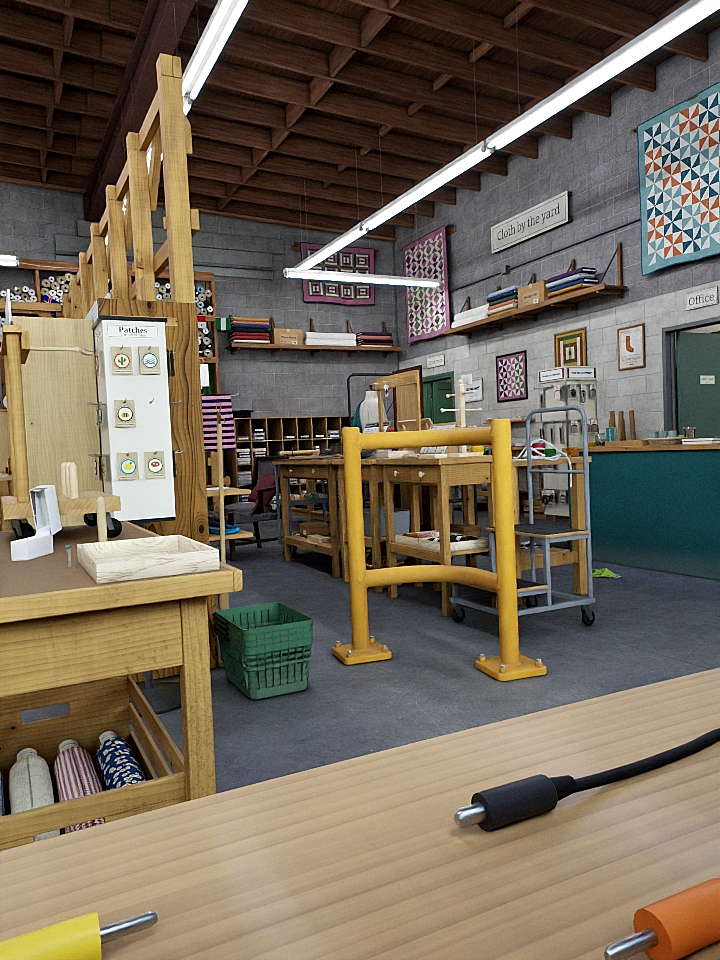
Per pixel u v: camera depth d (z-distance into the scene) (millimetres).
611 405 8489
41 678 1168
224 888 205
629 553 5540
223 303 11418
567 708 327
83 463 3274
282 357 11862
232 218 11461
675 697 336
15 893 208
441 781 262
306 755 2367
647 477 5347
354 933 184
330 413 12255
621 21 6687
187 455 3285
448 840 223
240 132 8898
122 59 7123
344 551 5351
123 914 196
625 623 3854
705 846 216
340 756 2347
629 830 225
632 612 4087
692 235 7328
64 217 10394
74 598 1133
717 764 268
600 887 198
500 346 10251
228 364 11466
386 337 12350
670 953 166
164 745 1546
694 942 169
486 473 4269
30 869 220
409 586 5101
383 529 5010
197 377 3300
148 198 4020
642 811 236
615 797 246
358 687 3007
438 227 11470
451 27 6612
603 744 288
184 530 3285
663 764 267
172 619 1257
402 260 12504
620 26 6683
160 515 2873
